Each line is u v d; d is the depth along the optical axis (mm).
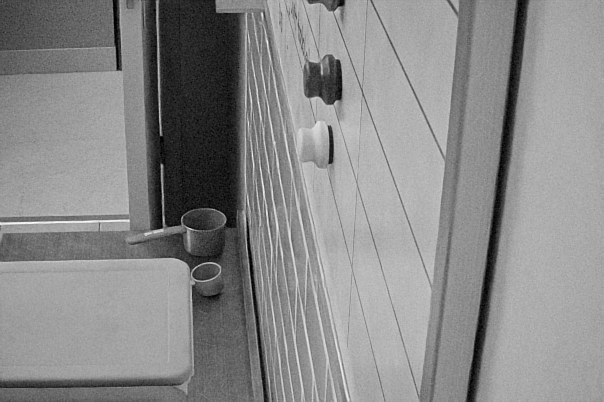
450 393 414
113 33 4186
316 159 702
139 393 1215
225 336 1758
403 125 467
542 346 333
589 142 288
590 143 288
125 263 1446
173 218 3237
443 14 386
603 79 276
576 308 301
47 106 3961
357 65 590
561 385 314
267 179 1474
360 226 594
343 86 646
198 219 2002
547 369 328
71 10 4119
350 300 639
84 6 4117
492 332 391
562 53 307
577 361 301
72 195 3395
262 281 1635
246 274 1843
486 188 371
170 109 3063
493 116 357
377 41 525
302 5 866
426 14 414
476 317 397
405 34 456
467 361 407
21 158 3600
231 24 2745
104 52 4215
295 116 946
